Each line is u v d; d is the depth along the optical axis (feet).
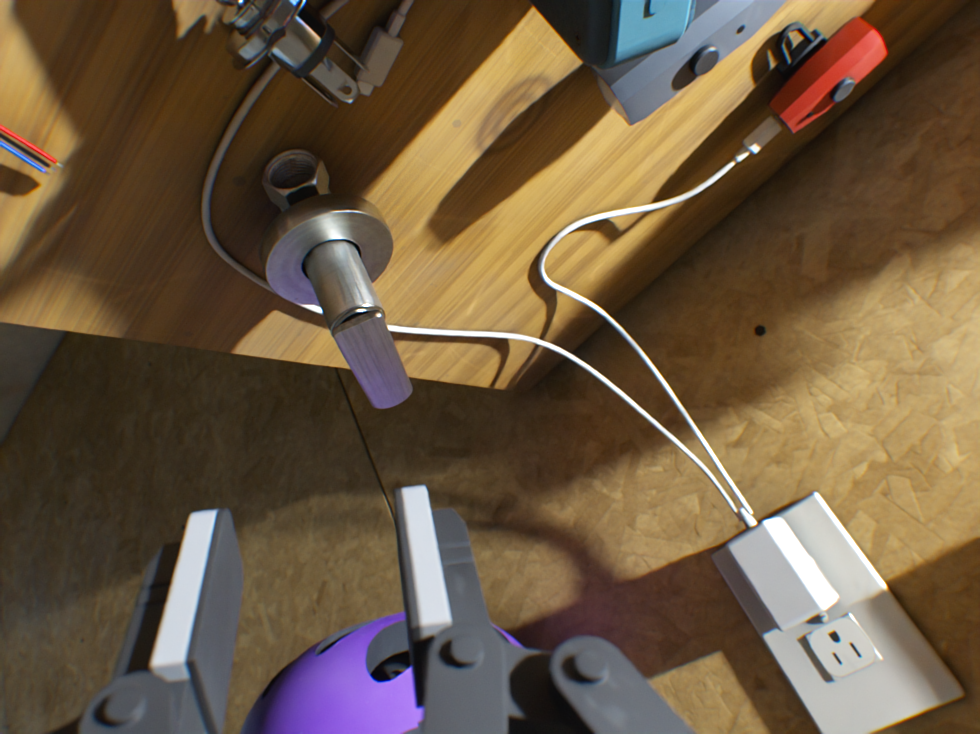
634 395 1.768
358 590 2.361
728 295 1.638
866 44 1.162
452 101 1.002
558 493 1.880
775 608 1.343
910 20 1.322
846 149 1.504
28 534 4.629
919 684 1.273
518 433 1.998
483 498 2.051
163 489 3.413
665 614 1.633
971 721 1.232
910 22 1.327
